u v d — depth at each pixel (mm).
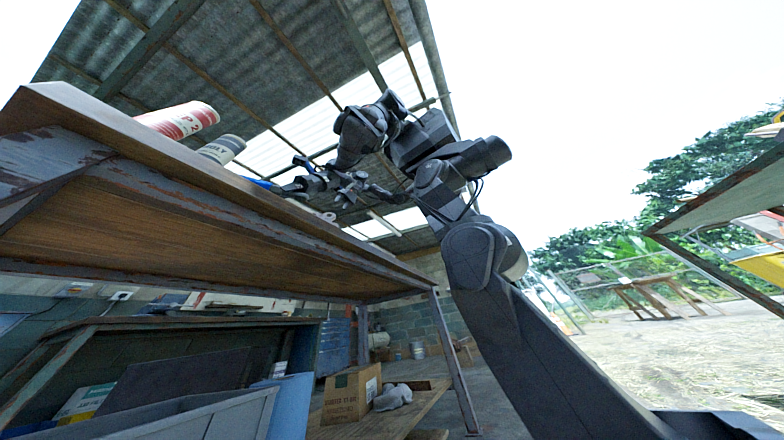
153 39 1223
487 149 482
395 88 1702
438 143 609
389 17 1290
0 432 913
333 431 551
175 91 1590
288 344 2477
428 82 1678
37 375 890
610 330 3023
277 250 554
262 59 1449
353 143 504
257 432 329
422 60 1529
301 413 493
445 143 614
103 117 228
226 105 1702
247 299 2298
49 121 215
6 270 402
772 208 768
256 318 1747
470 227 321
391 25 1337
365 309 1371
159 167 281
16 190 176
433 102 1706
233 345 2006
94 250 433
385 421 562
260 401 355
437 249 4933
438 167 504
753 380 852
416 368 2417
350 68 1544
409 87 1693
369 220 3677
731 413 200
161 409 412
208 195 329
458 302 280
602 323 4252
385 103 631
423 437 661
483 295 260
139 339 1528
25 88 189
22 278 1259
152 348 1560
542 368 214
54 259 441
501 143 473
